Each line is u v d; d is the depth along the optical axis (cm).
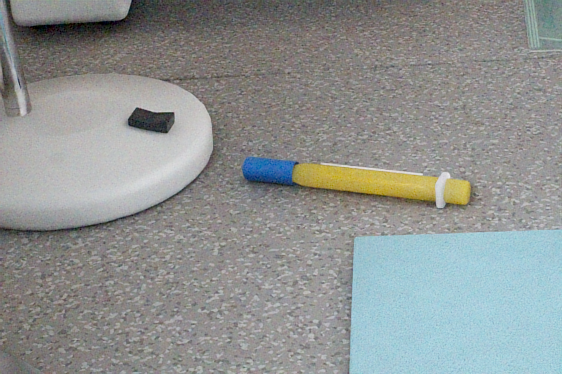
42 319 75.1
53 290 77.4
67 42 106.8
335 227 80.9
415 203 82.6
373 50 101.5
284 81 98.1
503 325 70.5
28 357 72.2
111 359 71.5
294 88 97.0
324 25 106.0
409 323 71.2
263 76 99.1
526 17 104.2
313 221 81.7
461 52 100.1
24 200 82.3
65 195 82.3
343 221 81.4
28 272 79.2
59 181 83.2
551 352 68.3
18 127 87.7
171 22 108.6
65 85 93.6
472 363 68.0
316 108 94.2
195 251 79.8
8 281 78.5
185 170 85.5
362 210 82.3
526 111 91.6
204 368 70.3
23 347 73.0
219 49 103.6
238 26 107.0
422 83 96.2
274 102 95.4
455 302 72.5
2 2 86.5
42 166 84.3
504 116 91.2
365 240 78.3
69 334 73.7
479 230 79.5
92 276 78.3
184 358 71.1
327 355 70.5
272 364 70.2
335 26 105.7
